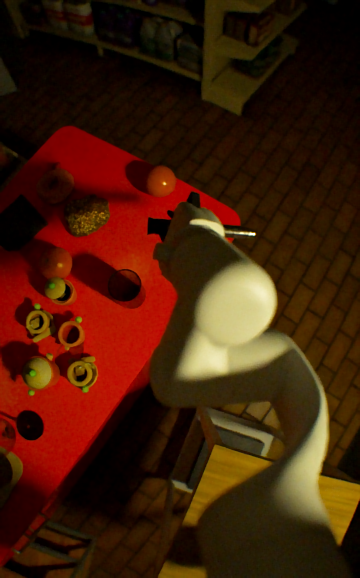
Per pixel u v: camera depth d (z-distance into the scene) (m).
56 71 2.059
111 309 0.716
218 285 0.232
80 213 0.729
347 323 1.536
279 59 1.809
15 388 0.681
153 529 1.341
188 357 0.255
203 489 0.596
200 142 1.824
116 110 1.917
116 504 1.378
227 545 0.146
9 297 0.733
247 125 1.845
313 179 1.738
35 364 0.611
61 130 0.846
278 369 0.277
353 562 1.223
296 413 0.250
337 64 1.987
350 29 2.117
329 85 1.927
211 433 0.730
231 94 1.753
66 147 0.829
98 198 0.763
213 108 1.888
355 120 1.843
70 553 1.261
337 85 1.927
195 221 0.356
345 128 1.826
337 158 1.770
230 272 0.232
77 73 2.037
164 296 0.717
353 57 2.012
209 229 0.341
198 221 0.357
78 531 1.340
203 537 0.164
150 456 1.431
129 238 0.754
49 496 0.622
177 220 0.399
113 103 1.935
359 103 1.882
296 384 0.263
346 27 2.124
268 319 0.252
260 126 1.841
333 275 1.599
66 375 0.685
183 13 1.461
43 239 0.764
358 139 1.803
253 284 0.235
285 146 1.799
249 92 1.733
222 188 1.741
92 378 0.673
